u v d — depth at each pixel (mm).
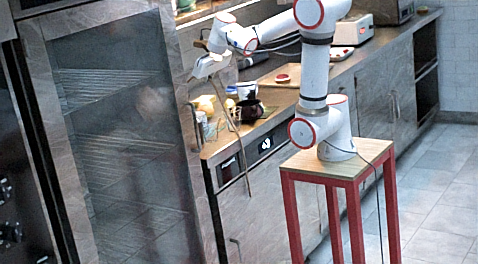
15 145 1609
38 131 1680
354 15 3719
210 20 3360
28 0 1583
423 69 4355
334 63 3296
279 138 2657
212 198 2331
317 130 2017
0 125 1568
